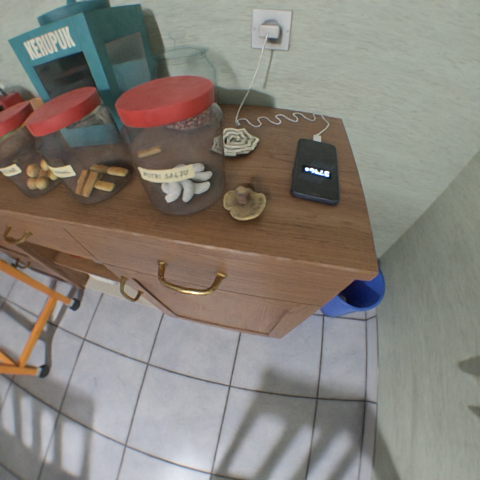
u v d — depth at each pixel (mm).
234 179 327
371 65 352
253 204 279
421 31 263
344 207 298
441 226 563
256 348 926
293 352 913
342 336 943
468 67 278
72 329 935
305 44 353
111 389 796
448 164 482
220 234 272
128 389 804
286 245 263
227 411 775
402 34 281
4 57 385
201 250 272
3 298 993
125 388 805
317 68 392
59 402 731
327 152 357
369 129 483
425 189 581
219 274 352
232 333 964
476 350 354
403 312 698
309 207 297
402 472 419
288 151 371
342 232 274
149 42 385
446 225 540
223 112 461
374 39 307
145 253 350
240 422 750
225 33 360
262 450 684
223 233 273
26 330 904
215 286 344
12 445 581
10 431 613
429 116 398
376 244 890
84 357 864
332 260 252
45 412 694
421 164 515
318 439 698
